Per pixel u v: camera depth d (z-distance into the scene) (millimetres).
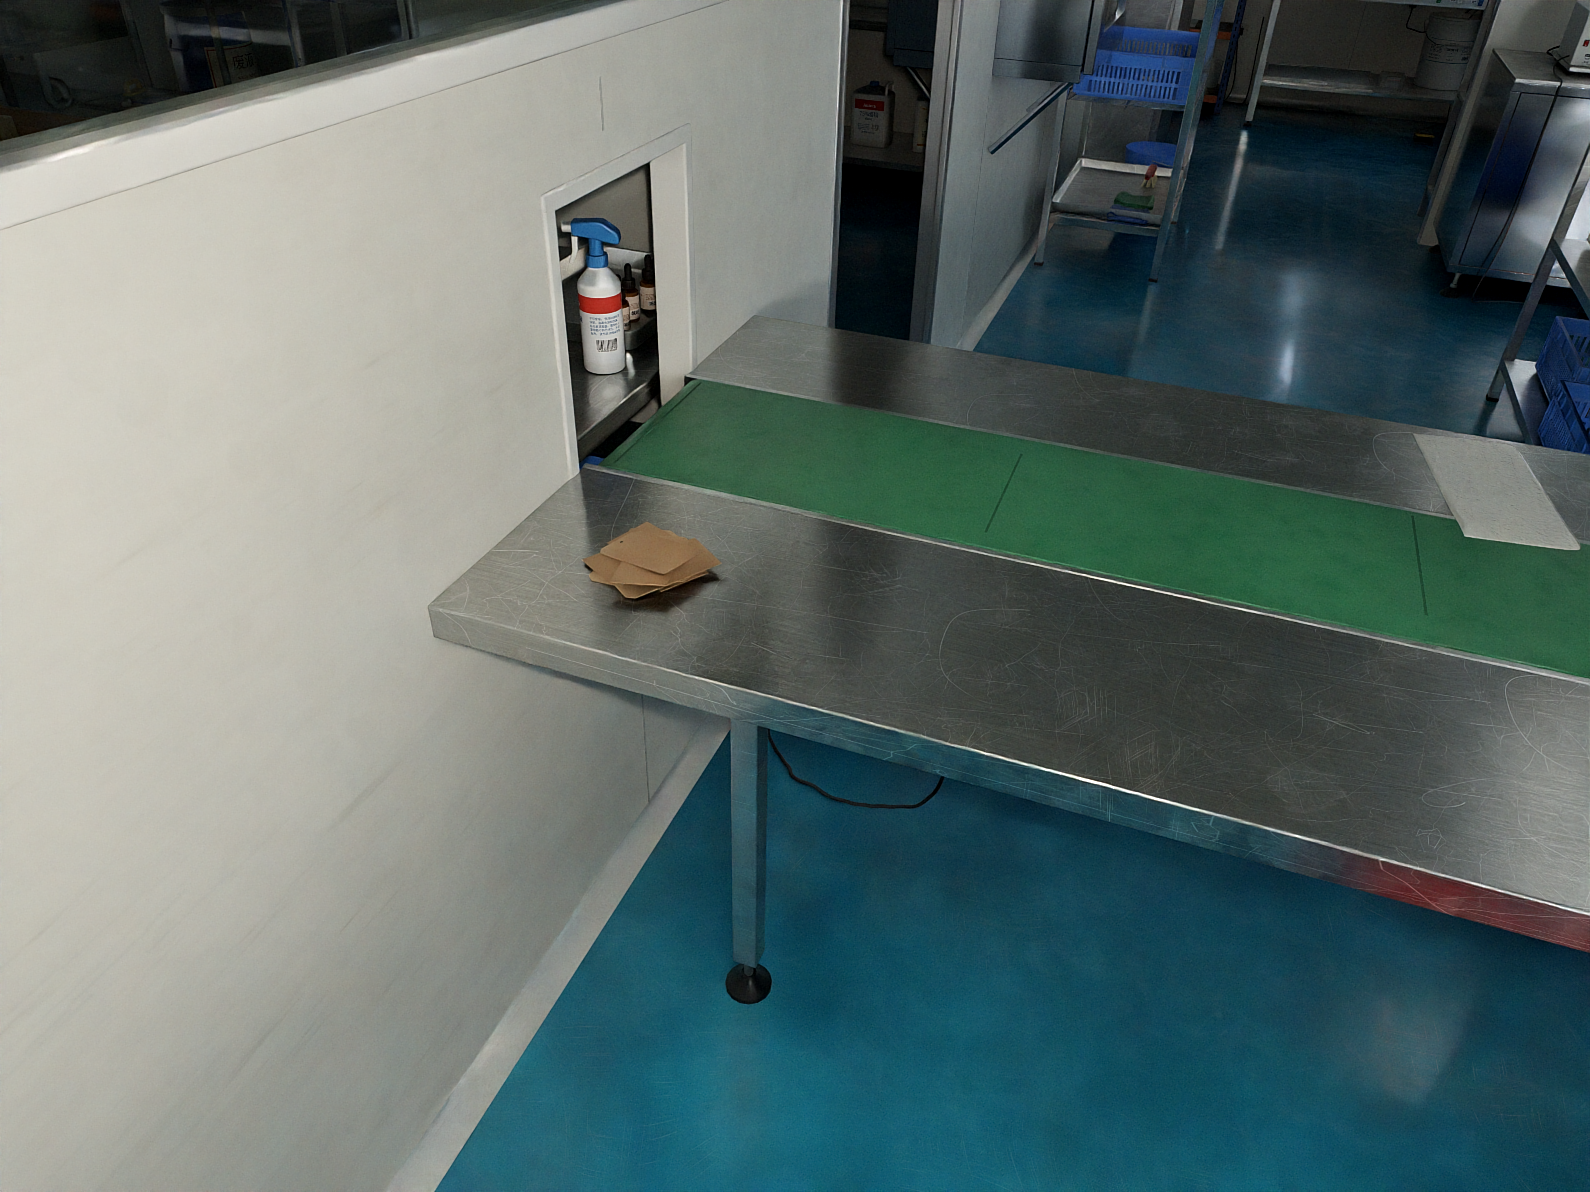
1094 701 1142
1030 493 1479
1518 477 1555
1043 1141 1565
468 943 1508
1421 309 4259
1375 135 6567
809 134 2031
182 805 973
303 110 920
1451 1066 1676
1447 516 1462
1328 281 4487
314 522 1049
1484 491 1520
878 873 1948
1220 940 1852
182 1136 1066
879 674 1168
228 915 1058
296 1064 1209
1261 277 4504
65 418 789
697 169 1637
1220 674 1183
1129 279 4443
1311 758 1081
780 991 1750
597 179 1376
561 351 1386
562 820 1698
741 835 1546
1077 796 1063
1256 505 1470
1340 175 5815
